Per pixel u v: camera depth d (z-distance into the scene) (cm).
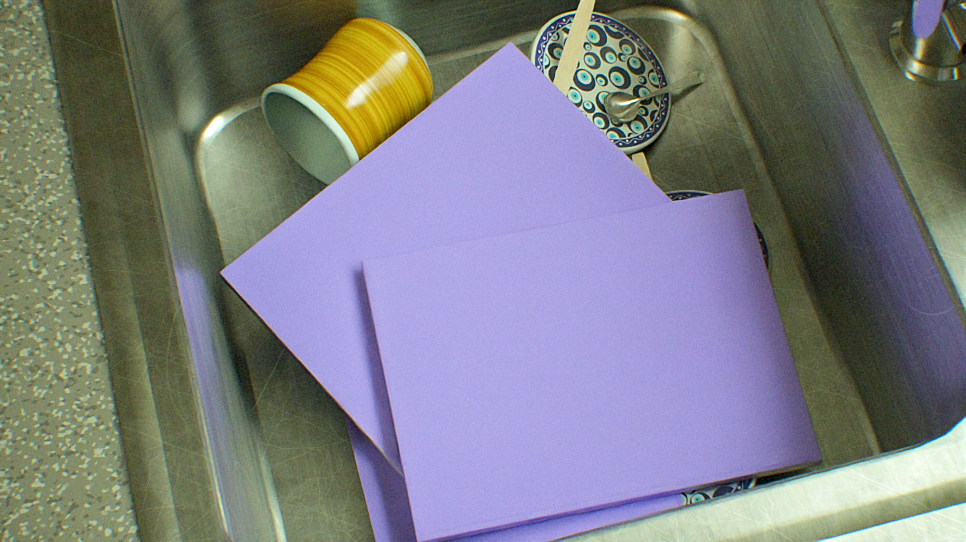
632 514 105.6
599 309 109.3
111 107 102.6
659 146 120.6
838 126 105.2
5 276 97.6
